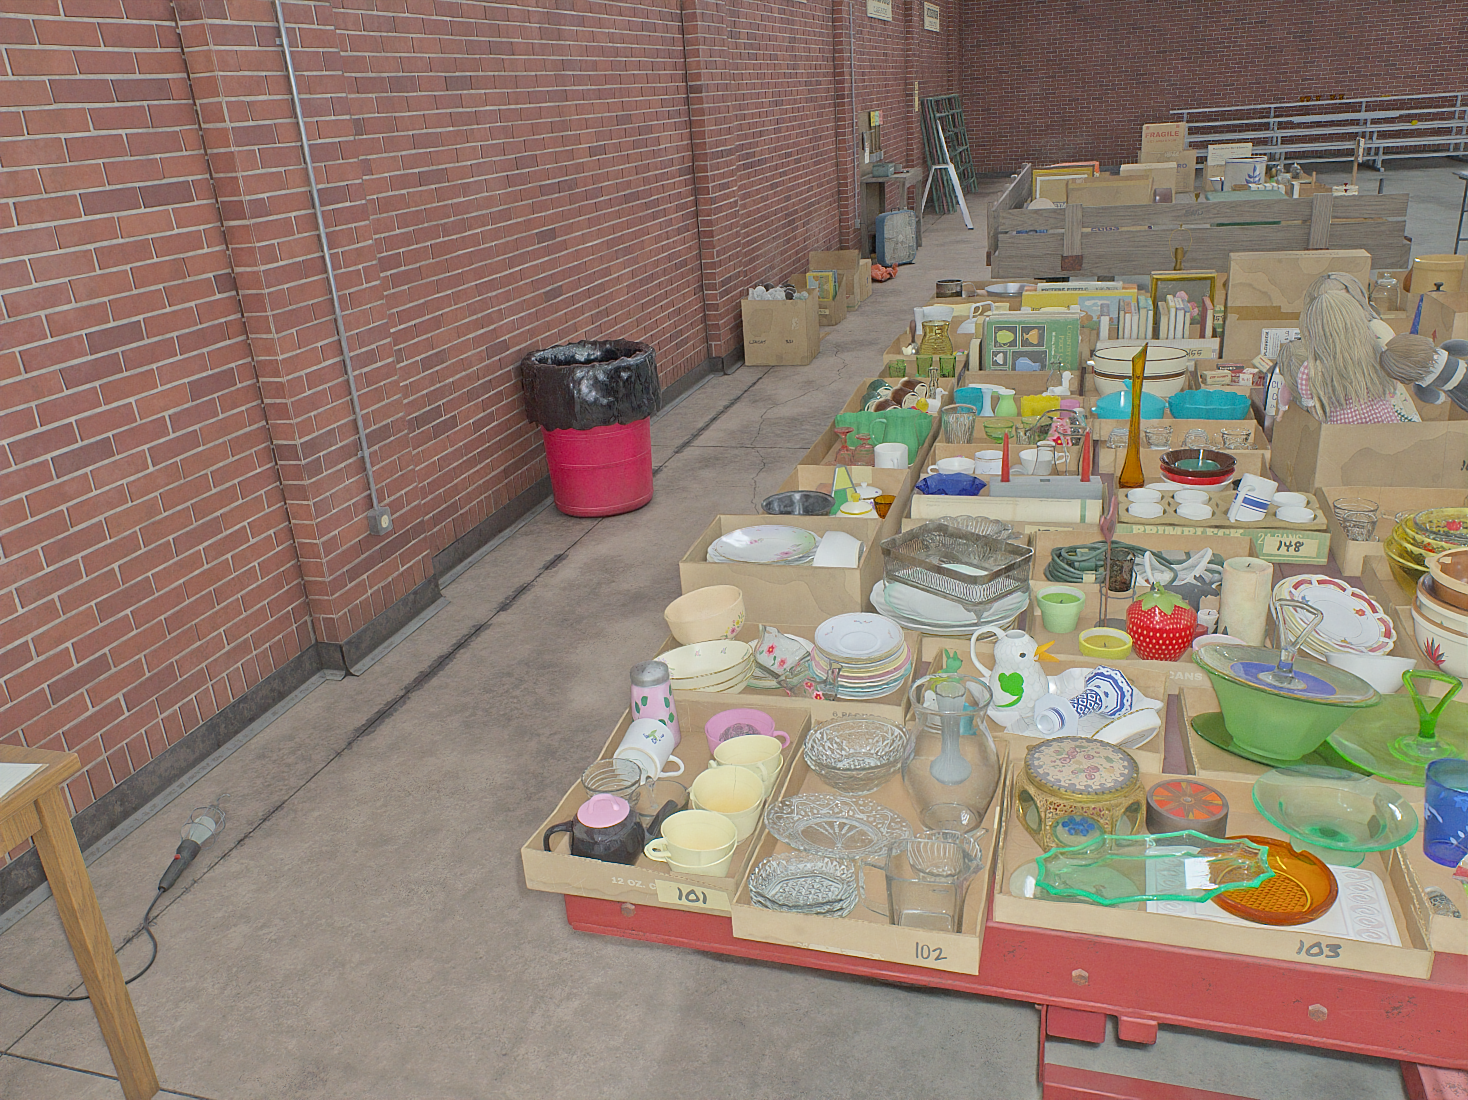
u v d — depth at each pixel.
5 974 2.614
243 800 3.226
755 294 7.804
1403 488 2.465
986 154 21.038
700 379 7.562
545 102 5.321
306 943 2.640
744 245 8.404
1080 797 1.454
